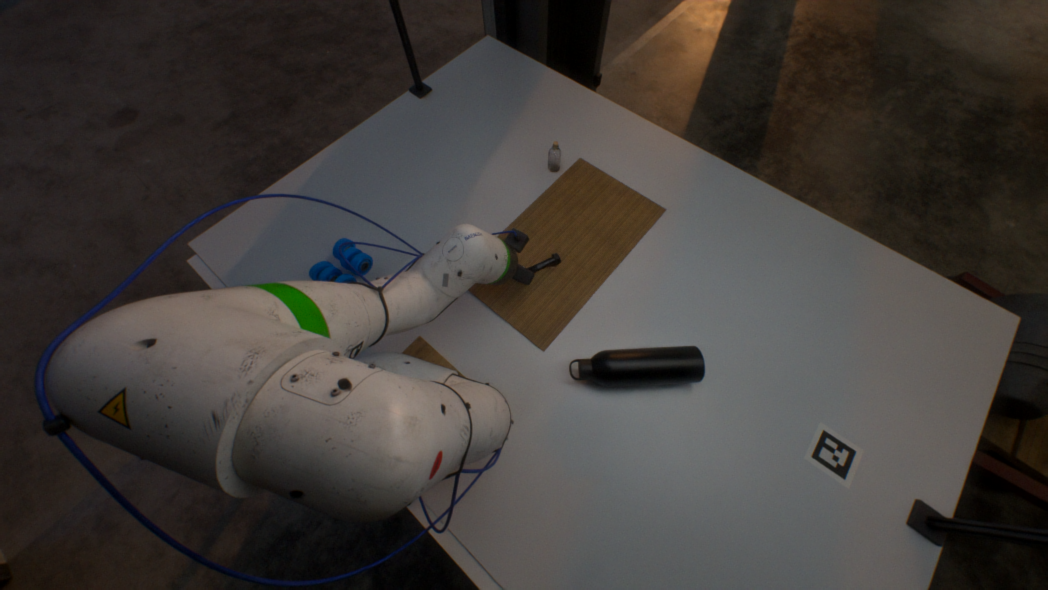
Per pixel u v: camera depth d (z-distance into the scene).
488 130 1.251
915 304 0.965
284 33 2.986
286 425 0.238
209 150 2.460
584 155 1.198
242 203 2.271
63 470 1.658
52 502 1.605
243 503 1.592
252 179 2.350
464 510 0.785
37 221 2.236
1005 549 1.486
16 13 3.150
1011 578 1.447
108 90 2.725
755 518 0.771
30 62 2.873
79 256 2.128
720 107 2.560
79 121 2.592
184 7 3.157
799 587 0.722
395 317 0.557
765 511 0.776
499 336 0.945
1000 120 2.466
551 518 0.776
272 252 1.061
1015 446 1.522
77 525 1.568
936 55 2.752
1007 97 2.555
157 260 2.109
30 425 1.741
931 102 2.547
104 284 2.049
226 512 1.579
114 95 2.701
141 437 0.241
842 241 1.048
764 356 0.914
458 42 2.906
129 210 2.261
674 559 0.744
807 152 2.376
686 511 0.778
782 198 1.114
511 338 0.943
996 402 1.423
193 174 2.375
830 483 0.796
